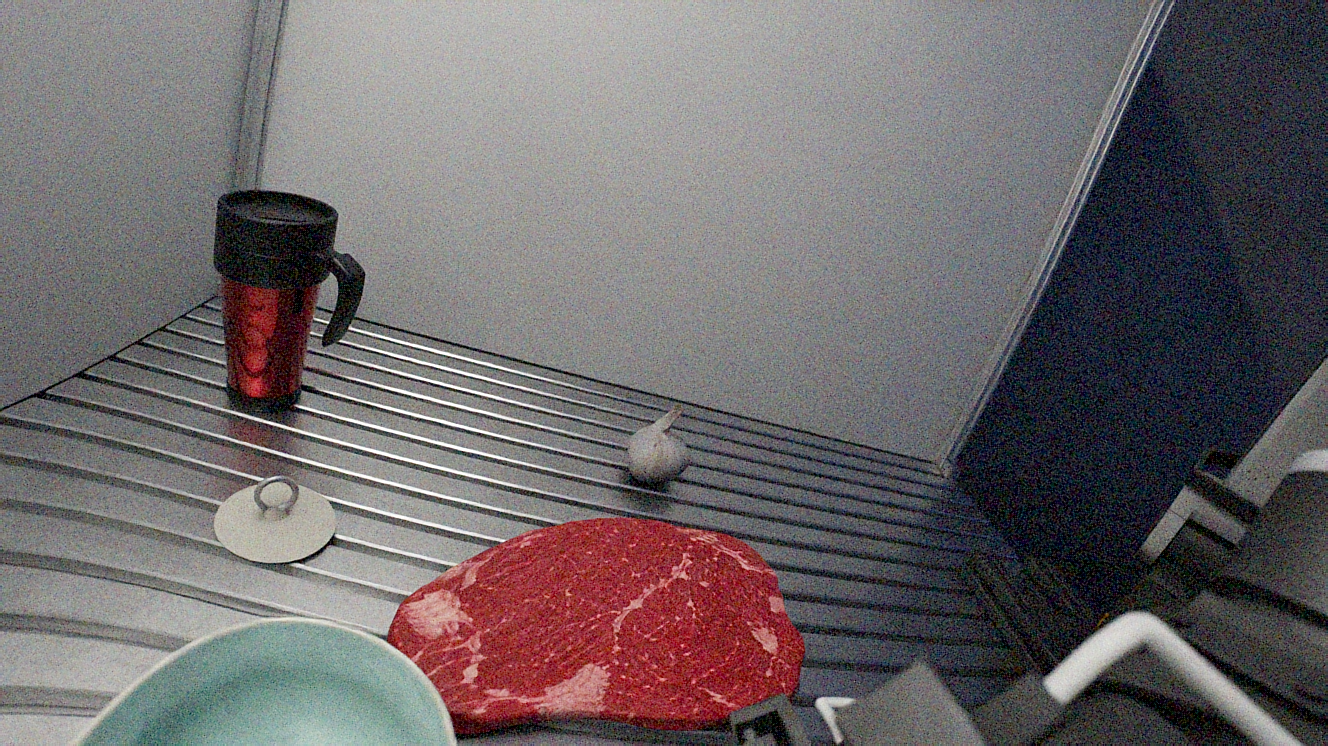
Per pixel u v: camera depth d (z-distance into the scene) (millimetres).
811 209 633
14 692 210
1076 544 2278
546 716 280
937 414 760
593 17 531
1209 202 1693
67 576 252
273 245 364
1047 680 109
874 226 648
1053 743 145
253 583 293
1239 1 1429
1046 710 104
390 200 577
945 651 439
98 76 331
